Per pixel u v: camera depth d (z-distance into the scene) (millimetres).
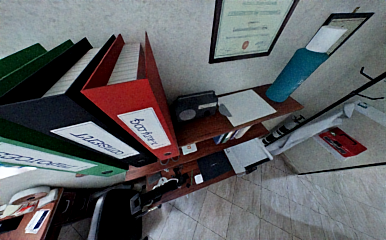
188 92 519
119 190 713
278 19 358
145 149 283
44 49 237
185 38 327
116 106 130
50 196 868
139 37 289
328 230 1215
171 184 711
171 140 262
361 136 920
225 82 543
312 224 1252
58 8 207
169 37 312
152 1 242
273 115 500
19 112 98
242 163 916
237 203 1405
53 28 225
